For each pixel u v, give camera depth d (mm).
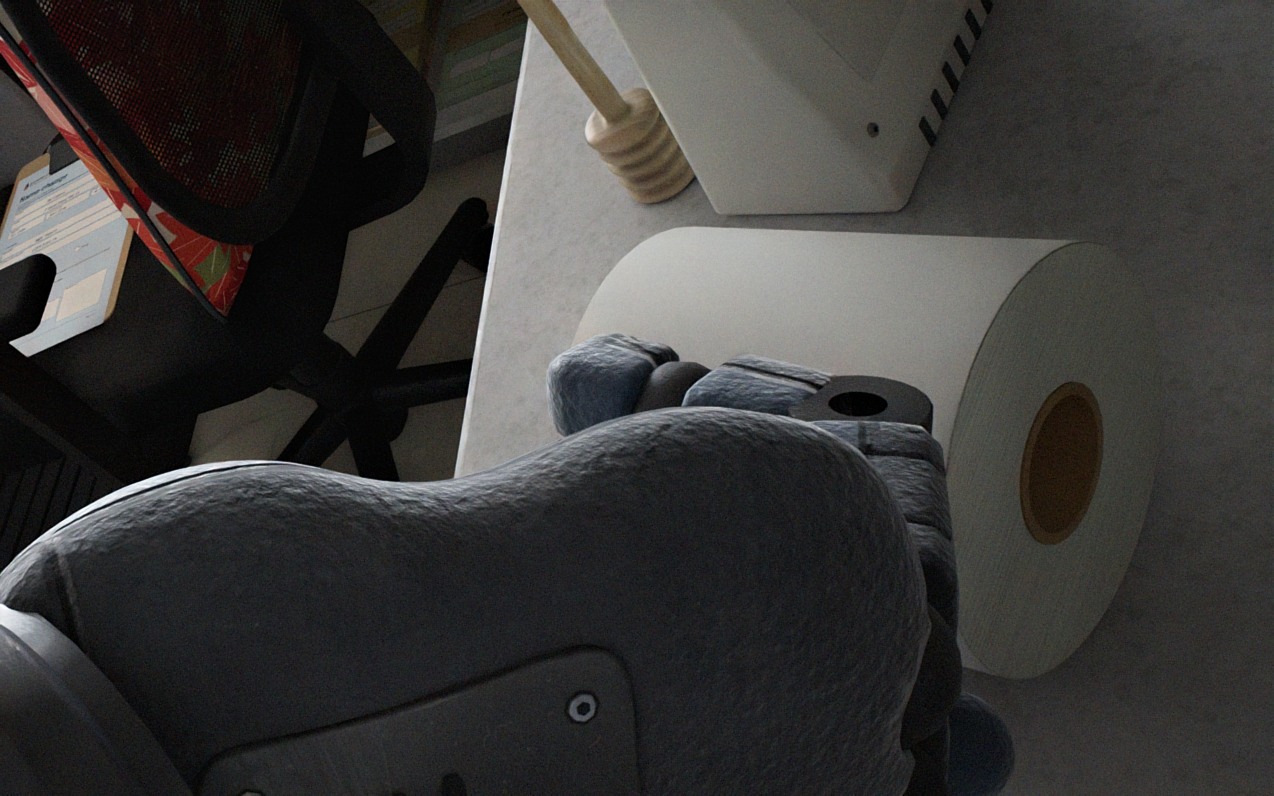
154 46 1027
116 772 109
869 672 133
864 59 314
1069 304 225
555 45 353
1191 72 295
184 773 122
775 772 134
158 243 1090
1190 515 248
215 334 1163
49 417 1160
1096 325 231
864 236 250
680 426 133
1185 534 247
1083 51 316
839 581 130
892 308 226
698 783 132
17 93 1878
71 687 117
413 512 129
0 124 1930
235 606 122
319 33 1112
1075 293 226
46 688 113
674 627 126
